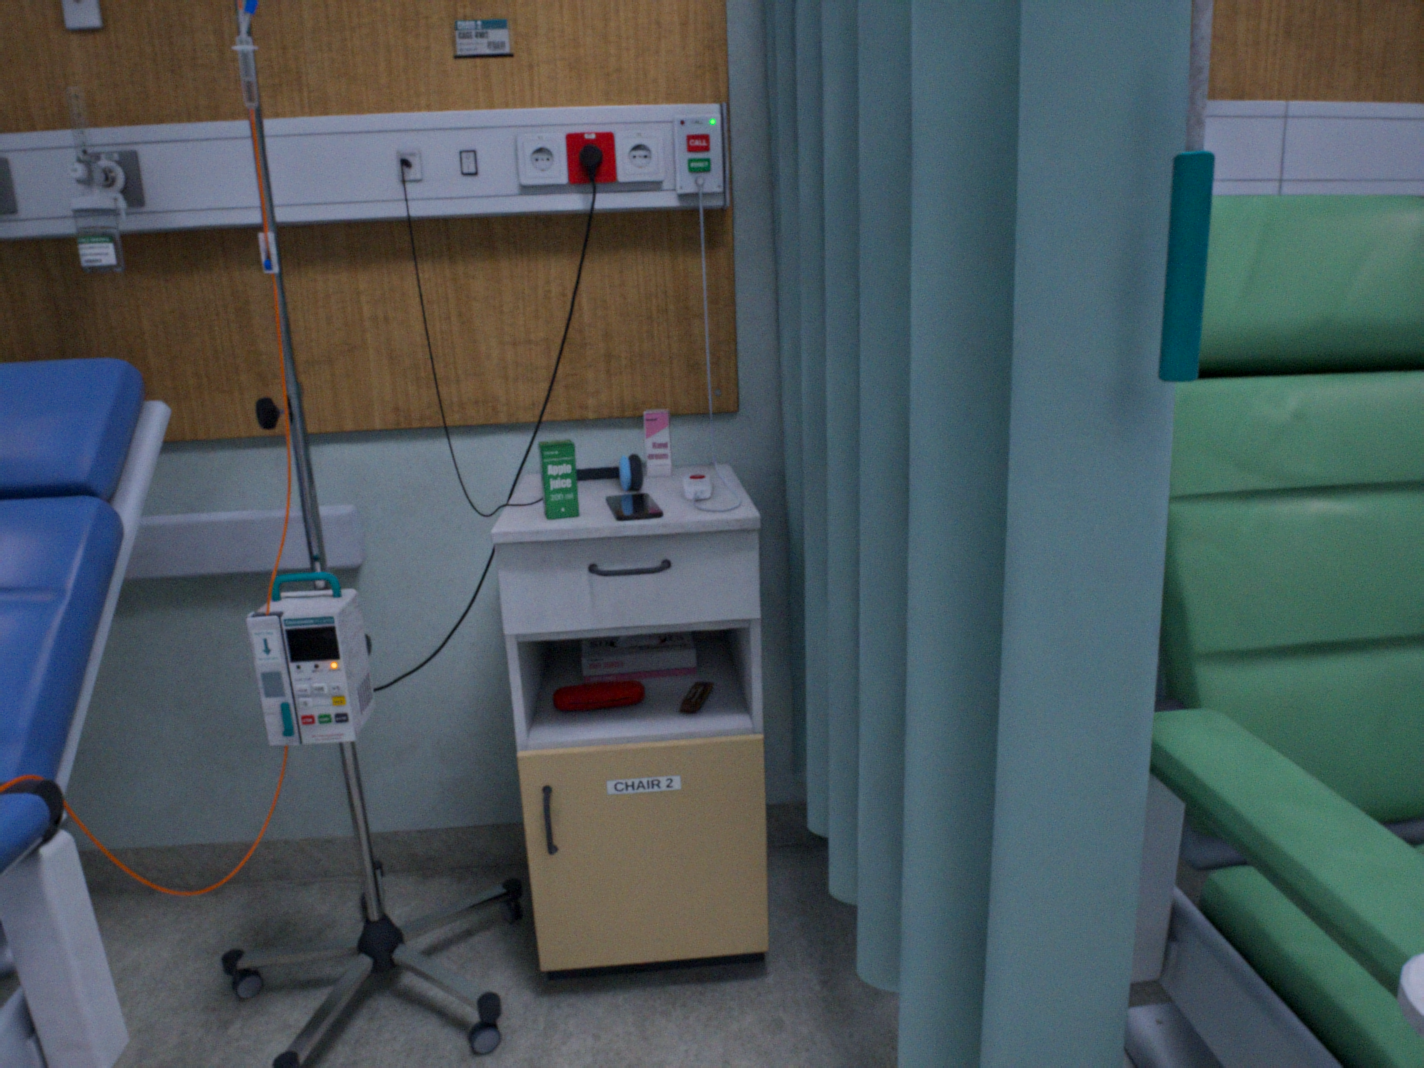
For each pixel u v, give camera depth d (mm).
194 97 1516
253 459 1695
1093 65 541
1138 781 667
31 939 868
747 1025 1486
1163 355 531
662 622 1388
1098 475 607
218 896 1862
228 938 1732
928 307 759
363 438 1703
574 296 1557
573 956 1524
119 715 1796
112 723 1799
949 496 788
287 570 1710
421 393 1675
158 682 1786
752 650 1434
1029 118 569
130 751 1817
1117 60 537
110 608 1206
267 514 1682
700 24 1560
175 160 1485
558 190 1552
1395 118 1643
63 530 1142
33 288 1568
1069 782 671
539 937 1508
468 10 1522
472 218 1607
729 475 1649
